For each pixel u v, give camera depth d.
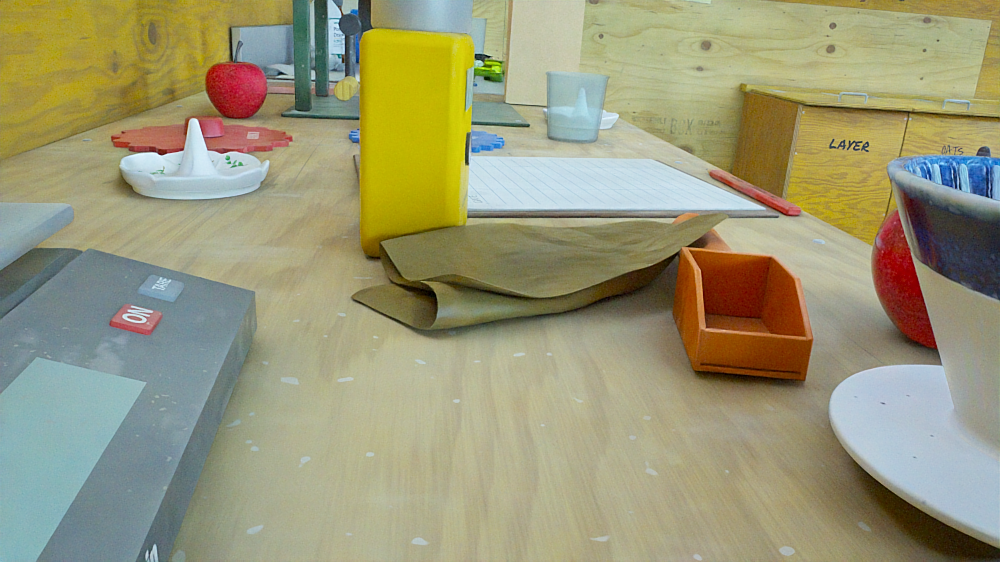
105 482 0.167
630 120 3.539
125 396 0.200
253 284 0.367
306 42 0.945
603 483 0.223
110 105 0.851
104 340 0.223
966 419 0.218
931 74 3.619
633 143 0.910
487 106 1.159
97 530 0.153
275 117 0.947
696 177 0.697
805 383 0.296
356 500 0.208
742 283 0.349
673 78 3.493
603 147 0.864
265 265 0.395
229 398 0.246
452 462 0.229
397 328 0.325
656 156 0.824
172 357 0.228
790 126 3.043
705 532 0.203
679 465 0.235
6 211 0.262
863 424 0.229
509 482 0.221
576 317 0.350
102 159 0.636
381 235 0.407
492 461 0.231
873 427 0.228
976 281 0.186
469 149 0.422
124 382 0.206
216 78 0.880
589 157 0.790
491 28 3.331
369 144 0.391
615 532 0.201
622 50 3.425
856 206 3.166
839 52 3.534
